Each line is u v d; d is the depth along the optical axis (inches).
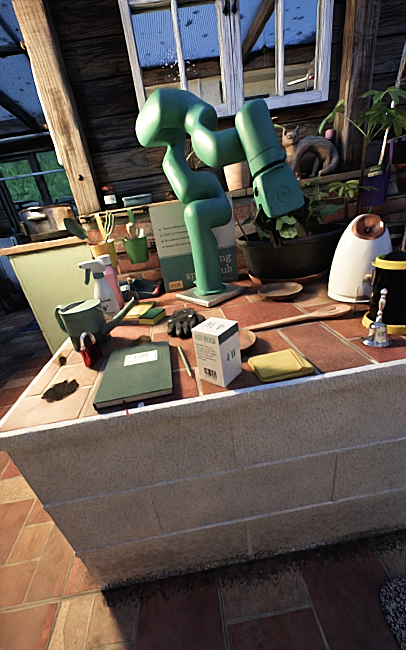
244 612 25.71
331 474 24.33
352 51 39.29
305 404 20.20
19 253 53.73
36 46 35.72
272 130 22.17
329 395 20.04
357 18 37.75
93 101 41.76
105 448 20.10
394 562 27.40
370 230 27.33
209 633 24.79
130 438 19.92
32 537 35.11
